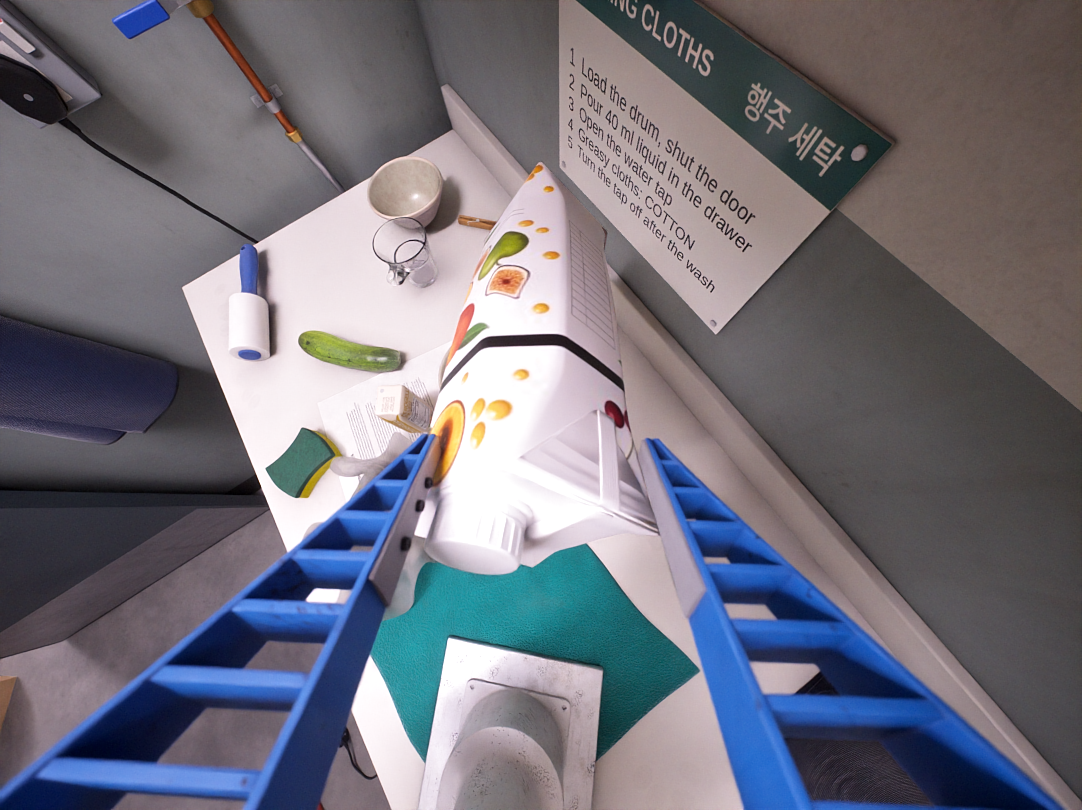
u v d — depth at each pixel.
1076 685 0.245
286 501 0.503
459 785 0.324
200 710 0.059
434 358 0.539
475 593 0.447
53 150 0.454
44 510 0.788
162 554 1.240
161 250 0.606
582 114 0.345
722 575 0.066
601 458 0.099
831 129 0.185
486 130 0.558
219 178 0.571
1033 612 0.242
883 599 0.351
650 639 0.416
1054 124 0.130
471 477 0.092
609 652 0.417
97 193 0.508
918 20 0.143
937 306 0.192
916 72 0.151
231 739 1.231
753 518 0.441
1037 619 0.242
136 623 1.365
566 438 0.093
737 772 0.052
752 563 0.074
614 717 0.400
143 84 0.451
